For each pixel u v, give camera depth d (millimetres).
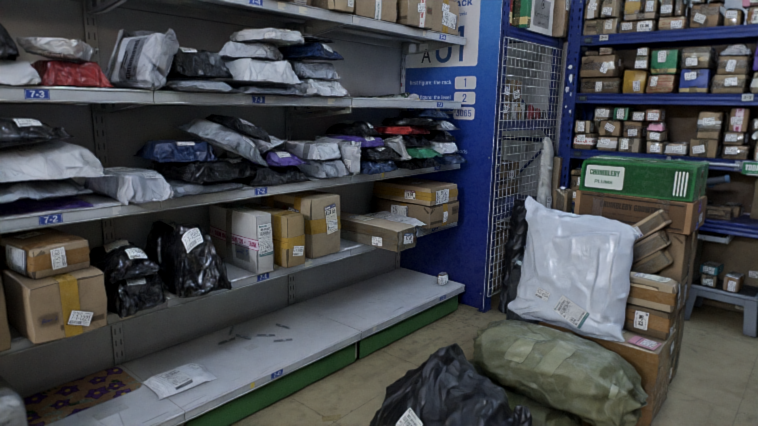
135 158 2113
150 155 1854
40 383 1967
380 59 3123
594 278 2118
